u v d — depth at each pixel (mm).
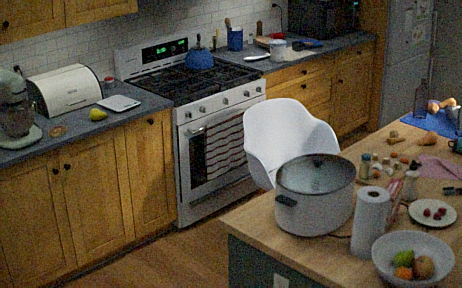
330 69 4283
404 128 2849
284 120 3472
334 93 4427
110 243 3195
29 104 2720
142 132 3131
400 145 2663
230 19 4189
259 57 3935
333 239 1966
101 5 2983
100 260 3262
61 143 2719
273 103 3419
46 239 2855
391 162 2454
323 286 1827
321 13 4317
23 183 2652
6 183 2577
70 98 3045
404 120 2938
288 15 4565
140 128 3112
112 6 3030
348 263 1836
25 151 2606
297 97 4093
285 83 3925
